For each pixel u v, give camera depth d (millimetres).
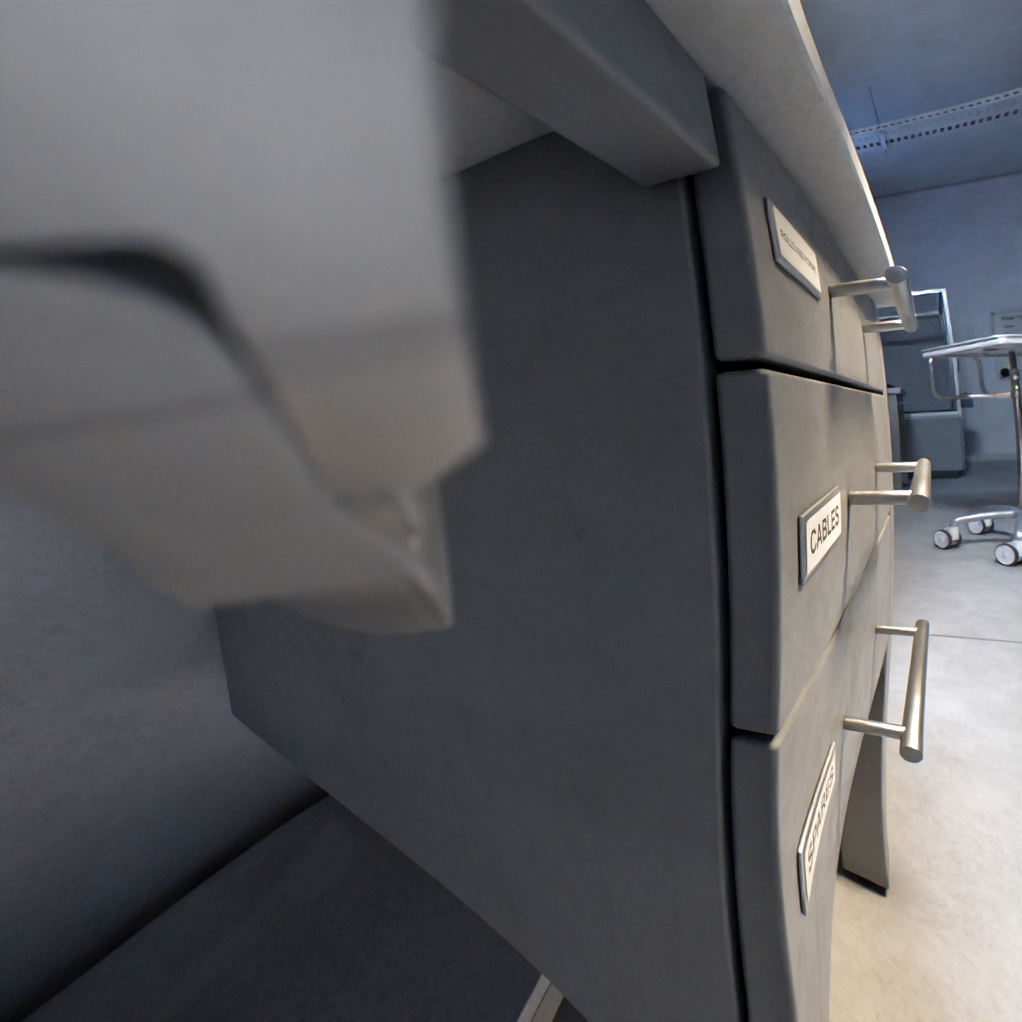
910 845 581
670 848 173
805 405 200
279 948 367
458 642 235
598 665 191
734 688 164
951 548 1959
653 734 178
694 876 168
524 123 194
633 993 183
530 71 105
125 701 411
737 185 164
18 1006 367
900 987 451
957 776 687
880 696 532
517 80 108
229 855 464
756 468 162
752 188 172
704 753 167
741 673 163
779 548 159
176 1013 340
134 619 424
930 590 1517
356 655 287
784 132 206
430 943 361
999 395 1883
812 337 225
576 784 198
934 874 545
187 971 361
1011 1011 438
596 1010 194
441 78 159
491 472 219
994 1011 438
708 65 159
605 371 189
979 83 3137
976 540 2027
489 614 222
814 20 2589
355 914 385
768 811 156
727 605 173
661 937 176
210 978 355
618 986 187
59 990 382
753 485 163
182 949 375
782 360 180
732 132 165
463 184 230
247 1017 333
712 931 164
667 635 175
